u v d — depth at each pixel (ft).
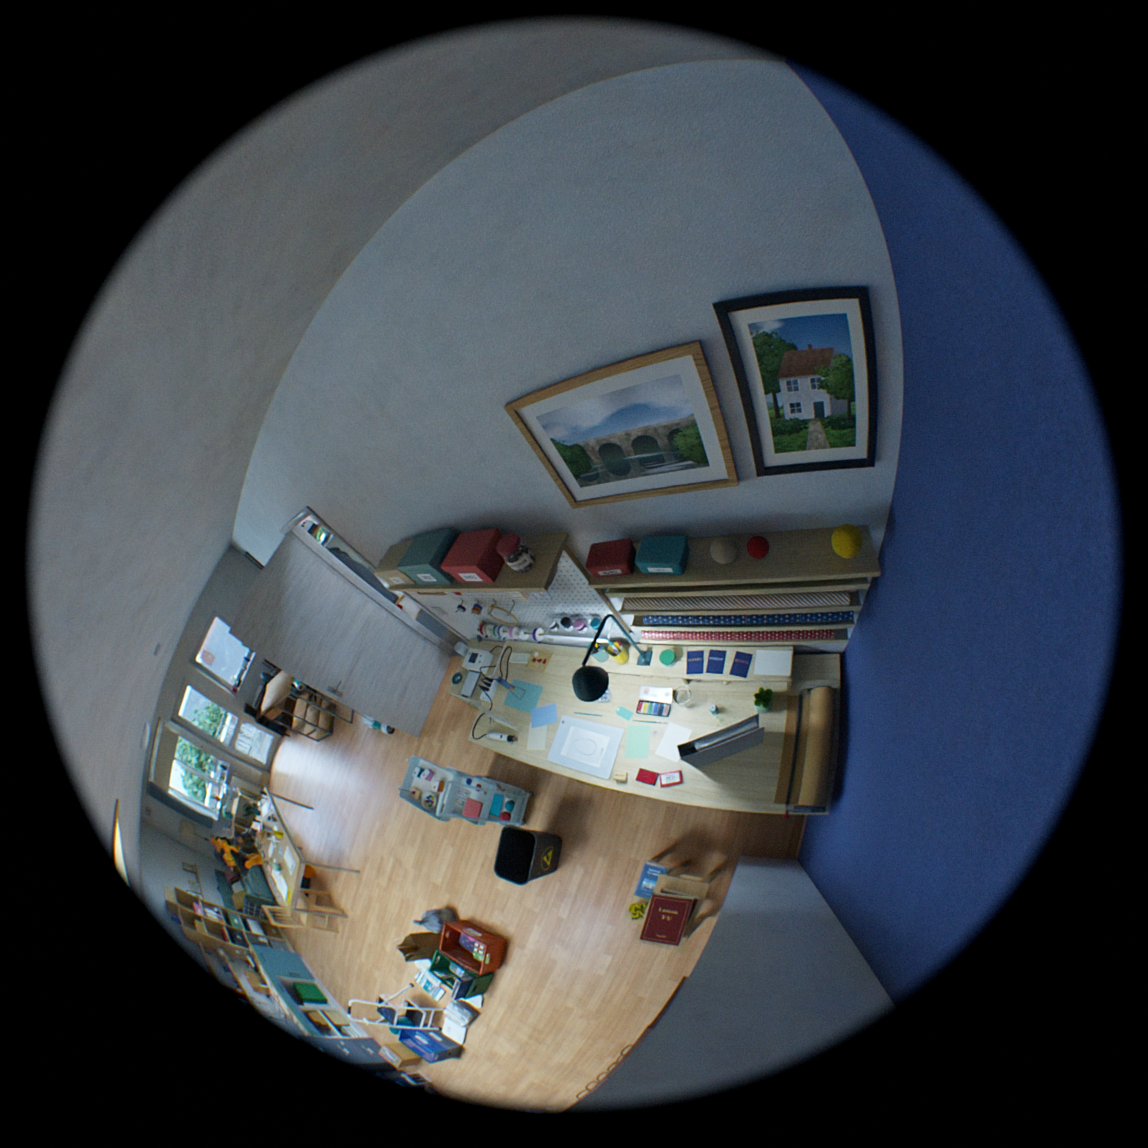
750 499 2.422
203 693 10.025
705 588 3.026
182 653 9.109
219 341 0.889
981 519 0.702
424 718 9.725
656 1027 0.338
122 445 0.489
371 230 1.197
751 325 1.395
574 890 4.926
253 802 9.848
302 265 0.997
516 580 3.337
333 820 8.471
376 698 8.424
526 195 1.081
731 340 1.494
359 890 6.119
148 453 0.828
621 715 4.787
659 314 1.555
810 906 1.463
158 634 3.547
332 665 7.431
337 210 0.735
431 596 6.338
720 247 1.117
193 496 2.305
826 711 3.096
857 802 1.901
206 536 4.576
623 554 3.000
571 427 2.370
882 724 1.843
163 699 7.325
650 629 3.887
